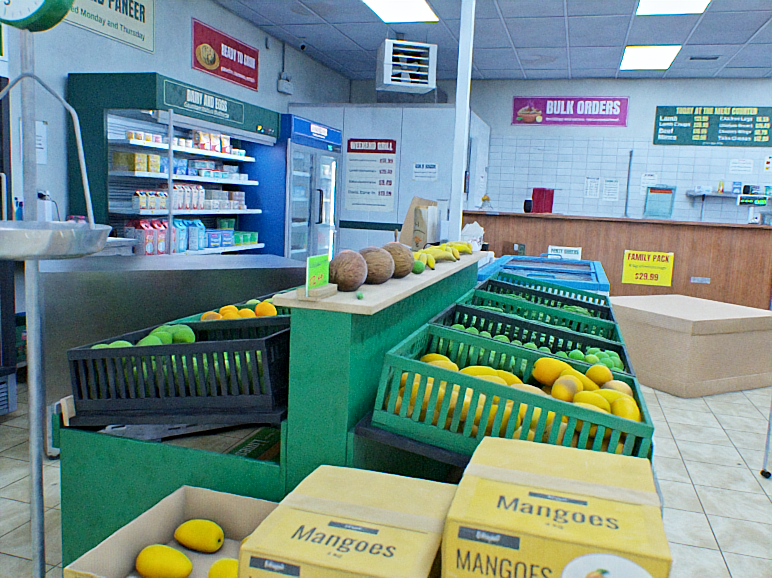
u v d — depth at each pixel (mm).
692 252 5857
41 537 1549
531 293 2874
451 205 3464
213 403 1532
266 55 7350
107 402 1618
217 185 6246
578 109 9113
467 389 1471
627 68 8286
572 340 2053
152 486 1581
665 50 7280
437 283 2242
